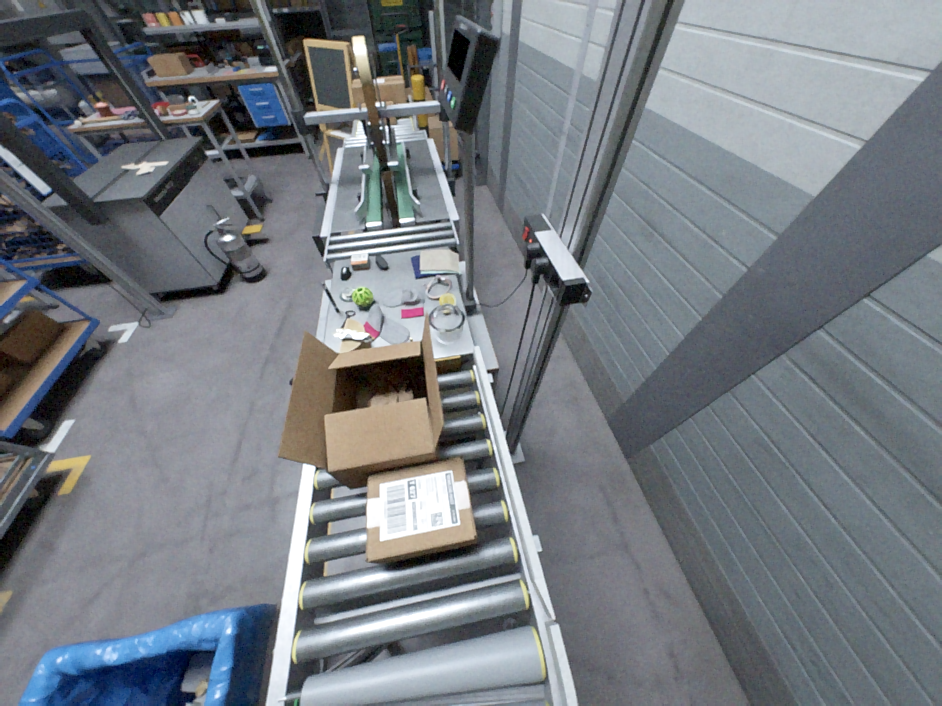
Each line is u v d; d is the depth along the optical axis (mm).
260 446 1635
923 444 559
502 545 614
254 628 772
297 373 599
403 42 5170
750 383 854
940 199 497
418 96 2605
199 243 2193
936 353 528
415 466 618
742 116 767
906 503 592
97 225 1857
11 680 1118
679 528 1229
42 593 1274
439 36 1301
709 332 953
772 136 712
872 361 607
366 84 1341
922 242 522
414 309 1050
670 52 935
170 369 1974
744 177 785
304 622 593
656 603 1190
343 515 666
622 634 1140
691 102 894
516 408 1201
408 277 1164
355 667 522
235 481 1528
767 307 778
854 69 569
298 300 2343
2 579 1308
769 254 754
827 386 684
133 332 2190
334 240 1356
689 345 1036
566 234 569
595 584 1232
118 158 2142
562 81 1559
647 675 1073
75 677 719
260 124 3678
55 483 1551
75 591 1274
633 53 345
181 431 1704
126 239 1951
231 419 1740
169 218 1962
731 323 878
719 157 840
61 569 1324
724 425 958
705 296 950
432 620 544
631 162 1171
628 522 1362
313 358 660
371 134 1514
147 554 1347
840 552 710
